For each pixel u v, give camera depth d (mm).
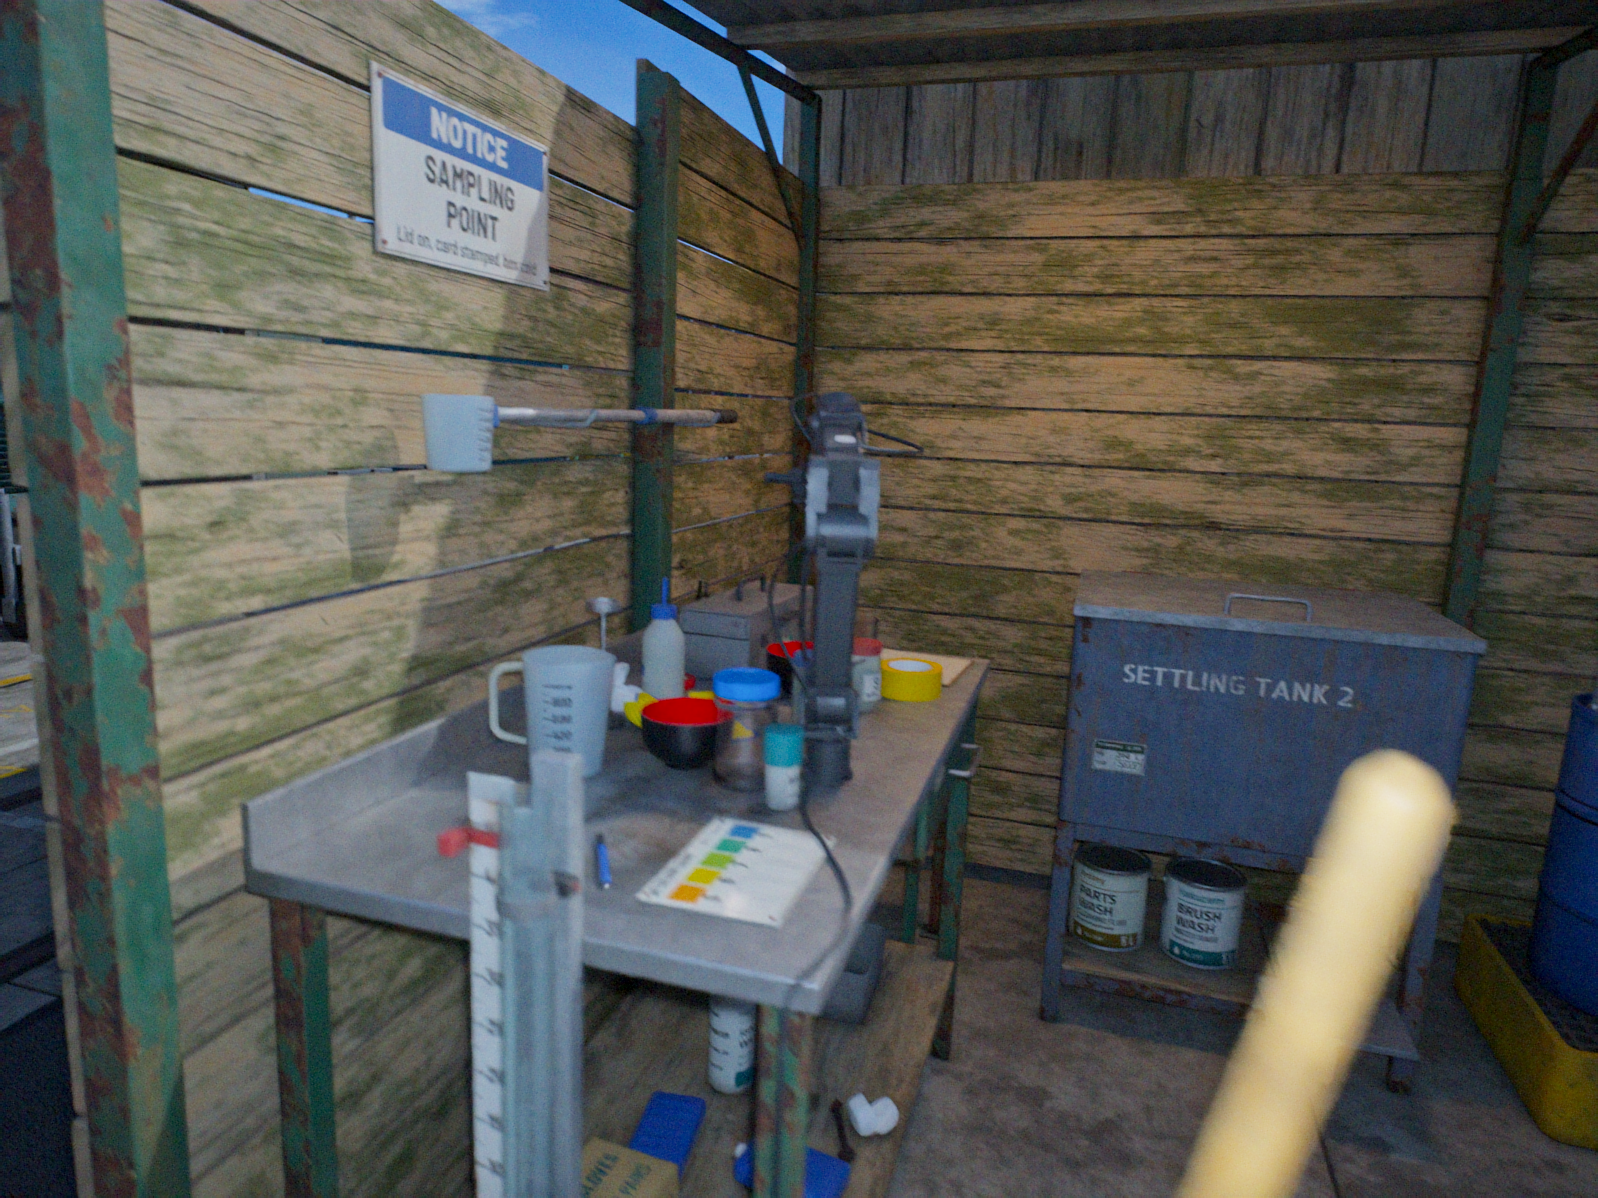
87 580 870
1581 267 2392
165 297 985
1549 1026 2089
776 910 1000
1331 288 2551
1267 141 2623
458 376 1433
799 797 1306
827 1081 1761
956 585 2949
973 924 2816
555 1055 943
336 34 1161
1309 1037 302
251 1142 1189
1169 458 2725
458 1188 1619
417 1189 1513
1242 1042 2324
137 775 933
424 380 1364
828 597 1264
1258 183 2562
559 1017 935
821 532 1214
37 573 884
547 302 1638
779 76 2501
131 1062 954
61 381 841
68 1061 2091
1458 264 2464
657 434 1956
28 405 856
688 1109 1627
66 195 823
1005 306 2789
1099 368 2741
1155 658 2172
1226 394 2659
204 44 1000
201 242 1018
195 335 1020
